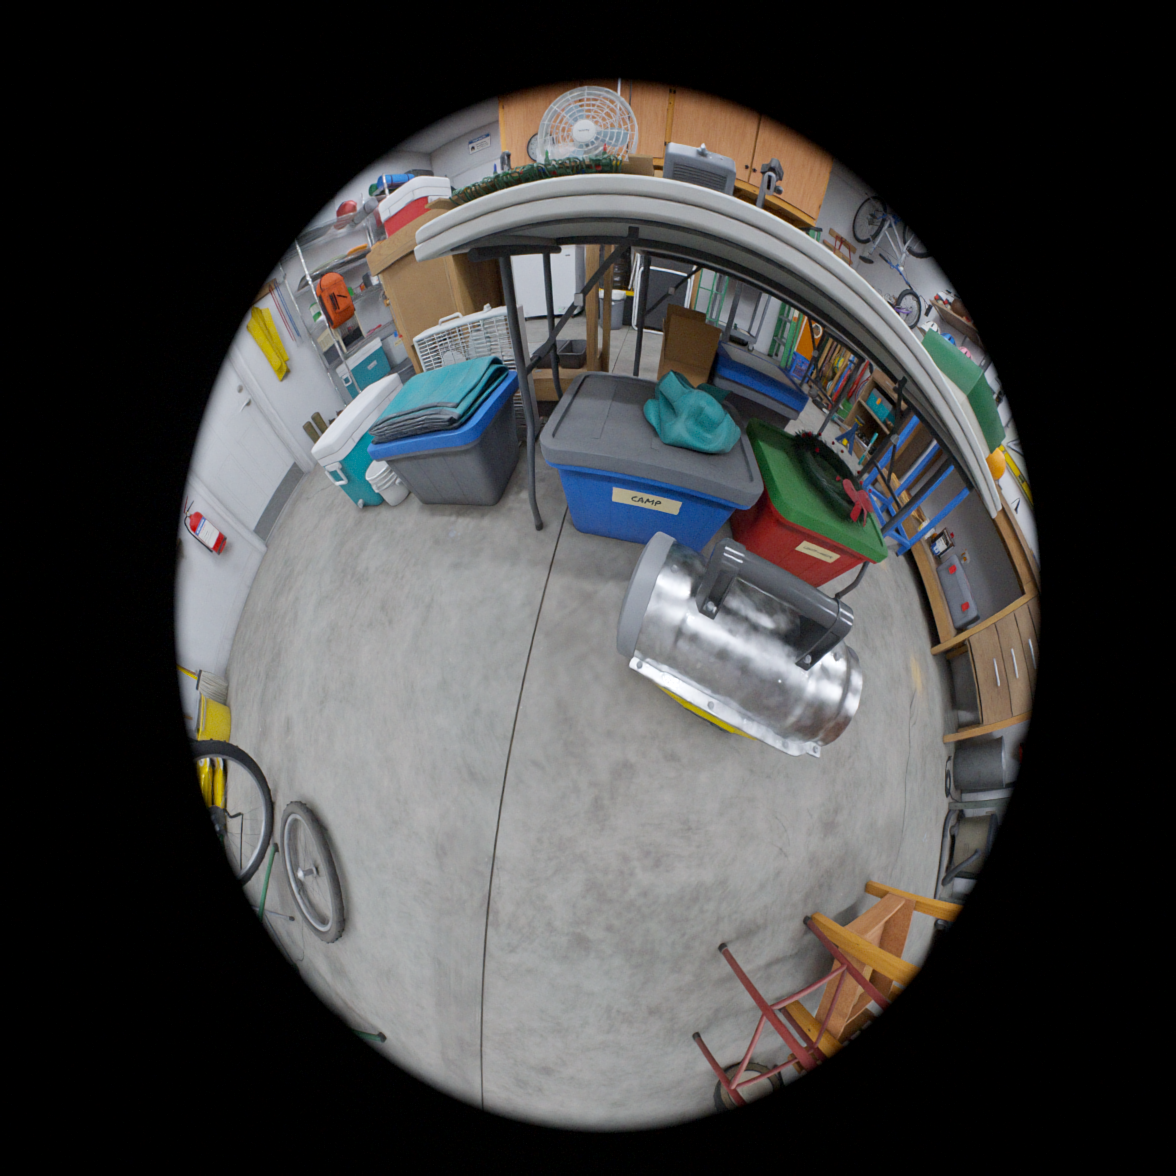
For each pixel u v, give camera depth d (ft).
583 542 2.569
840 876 1.167
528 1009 0.766
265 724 1.200
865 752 1.695
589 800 1.654
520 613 2.228
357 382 3.811
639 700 1.977
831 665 0.891
